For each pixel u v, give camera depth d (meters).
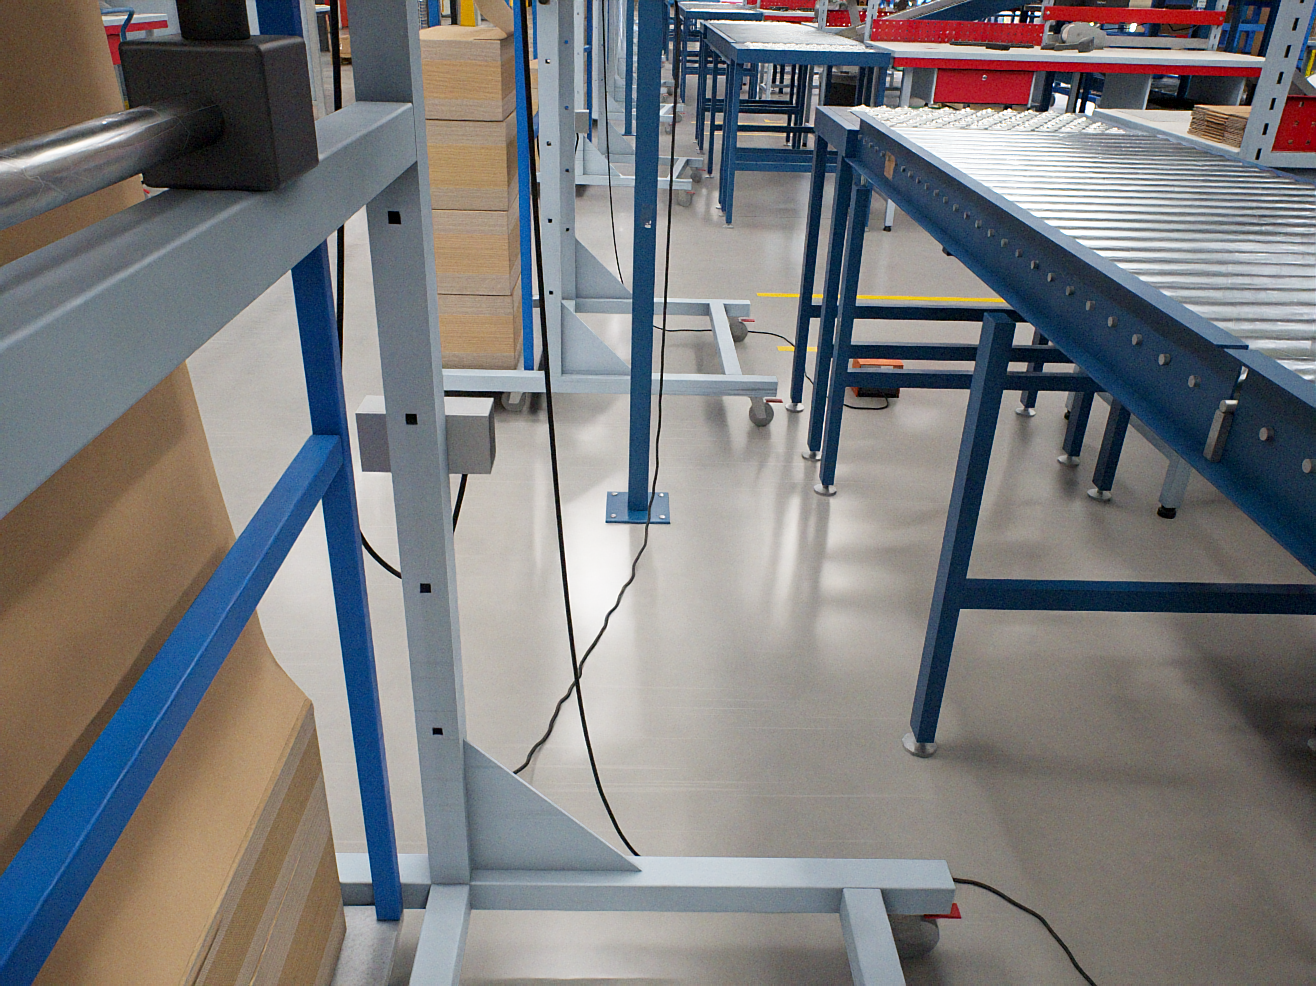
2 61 0.685
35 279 0.374
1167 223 1.507
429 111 2.737
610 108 8.602
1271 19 6.081
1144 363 1.068
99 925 0.739
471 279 2.945
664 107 9.057
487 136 2.772
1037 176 1.839
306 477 0.904
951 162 1.951
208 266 0.463
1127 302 1.107
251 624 1.052
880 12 7.170
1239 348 0.903
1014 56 5.052
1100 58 5.060
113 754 0.583
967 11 6.100
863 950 1.246
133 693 0.632
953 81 5.133
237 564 0.771
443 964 1.213
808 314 3.041
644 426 2.450
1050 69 5.086
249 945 0.943
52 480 0.726
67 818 0.539
